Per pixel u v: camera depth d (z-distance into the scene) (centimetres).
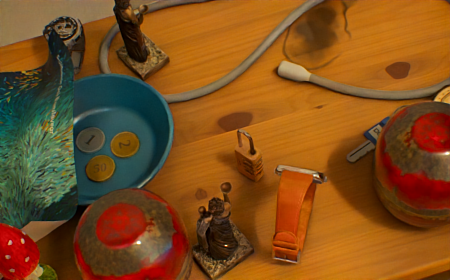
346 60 65.2
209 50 67.3
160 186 60.7
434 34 65.6
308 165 60.3
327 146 61.0
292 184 51.3
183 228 51.5
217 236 52.2
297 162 60.6
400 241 56.3
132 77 62.8
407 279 55.7
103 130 63.4
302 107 63.2
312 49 66.1
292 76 63.7
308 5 67.8
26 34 72.2
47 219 58.2
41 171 58.6
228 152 61.7
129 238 48.7
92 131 63.2
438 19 66.4
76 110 63.9
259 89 64.6
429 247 55.8
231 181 60.3
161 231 49.6
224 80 64.5
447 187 49.9
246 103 64.0
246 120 63.1
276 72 65.3
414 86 63.1
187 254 51.8
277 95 64.1
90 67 67.6
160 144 61.0
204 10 69.7
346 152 60.6
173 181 60.8
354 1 68.4
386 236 56.6
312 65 65.3
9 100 66.5
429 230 56.5
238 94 64.5
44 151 59.2
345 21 67.3
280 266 56.2
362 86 63.6
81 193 60.3
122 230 49.0
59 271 57.8
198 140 62.6
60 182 57.7
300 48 66.3
